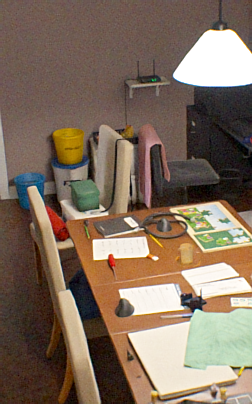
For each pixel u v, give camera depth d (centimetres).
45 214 323.7
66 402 359.4
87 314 343.4
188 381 252.9
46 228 318.8
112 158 429.1
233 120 550.3
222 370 258.1
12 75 573.2
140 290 316.3
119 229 373.2
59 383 373.8
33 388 370.7
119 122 610.8
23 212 582.5
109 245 358.5
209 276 324.6
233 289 312.6
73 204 441.8
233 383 253.7
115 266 338.0
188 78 276.1
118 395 363.0
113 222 381.6
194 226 373.5
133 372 261.7
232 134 525.8
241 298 307.0
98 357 393.8
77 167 577.6
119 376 377.5
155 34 589.3
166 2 581.4
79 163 582.8
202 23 595.6
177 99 615.9
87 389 224.0
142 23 583.1
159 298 309.4
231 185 571.8
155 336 279.6
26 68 573.8
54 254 324.8
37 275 468.6
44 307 444.5
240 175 609.4
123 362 267.6
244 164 606.3
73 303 251.6
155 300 308.0
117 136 426.6
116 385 370.5
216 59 272.3
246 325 277.8
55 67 579.3
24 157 601.8
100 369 383.7
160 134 624.4
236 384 253.2
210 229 370.5
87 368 221.1
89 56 582.7
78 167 578.1
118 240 363.4
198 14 591.8
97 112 602.6
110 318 296.2
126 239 364.2
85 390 224.0
